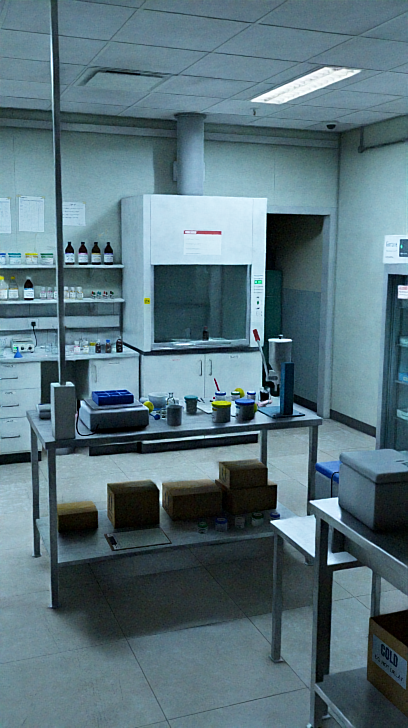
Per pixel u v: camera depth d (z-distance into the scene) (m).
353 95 5.436
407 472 2.307
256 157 6.893
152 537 3.877
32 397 5.839
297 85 5.138
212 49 4.200
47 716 2.765
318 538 2.571
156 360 6.092
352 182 7.006
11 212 6.180
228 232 6.137
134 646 3.247
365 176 6.797
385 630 2.551
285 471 5.787
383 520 2.304
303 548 2.808
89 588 3.790
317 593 2.598
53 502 3.505
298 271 8.107
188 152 6.238
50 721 2.737
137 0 3.378
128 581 3.872
